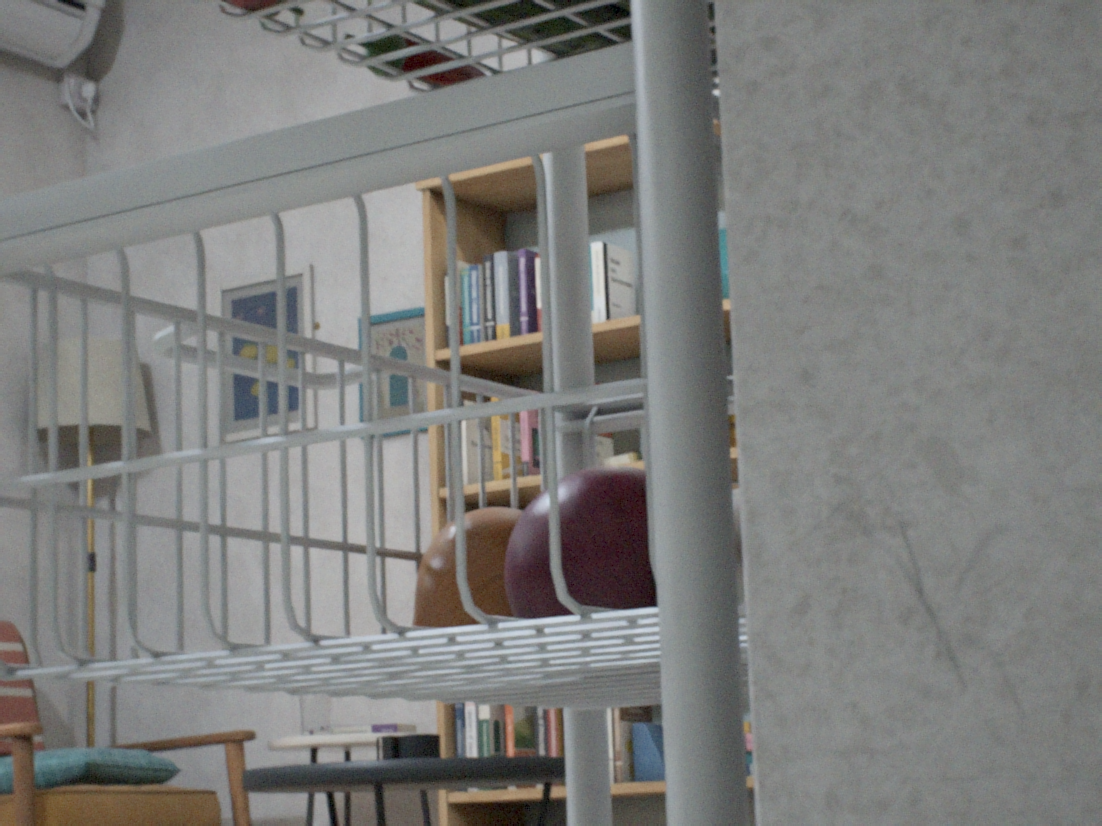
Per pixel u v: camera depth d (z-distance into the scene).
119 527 6.081
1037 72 0.498
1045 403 0.488
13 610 5.894
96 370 5.862
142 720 5.955
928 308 0.505
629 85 0.601
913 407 0.504
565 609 0.816
